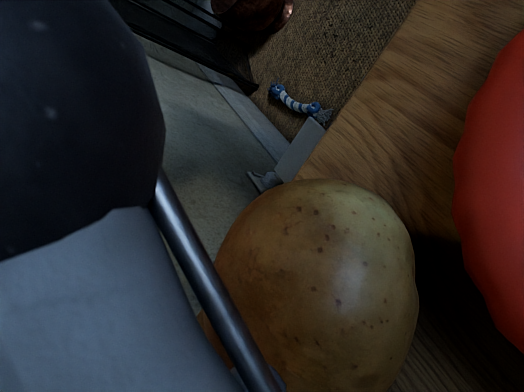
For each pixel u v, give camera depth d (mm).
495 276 102
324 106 1278
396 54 173
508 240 100
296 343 105
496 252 102
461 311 133
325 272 105
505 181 104
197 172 809
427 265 146
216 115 1221
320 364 103
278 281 110
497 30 140
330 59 1293
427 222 149
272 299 111
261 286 114
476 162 111
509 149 104
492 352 124
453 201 121
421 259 148
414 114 161
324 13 1354
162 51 1525
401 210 158
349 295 102
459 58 150
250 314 118
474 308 130
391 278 107
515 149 104
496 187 105
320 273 105
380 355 104
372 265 105
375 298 102
